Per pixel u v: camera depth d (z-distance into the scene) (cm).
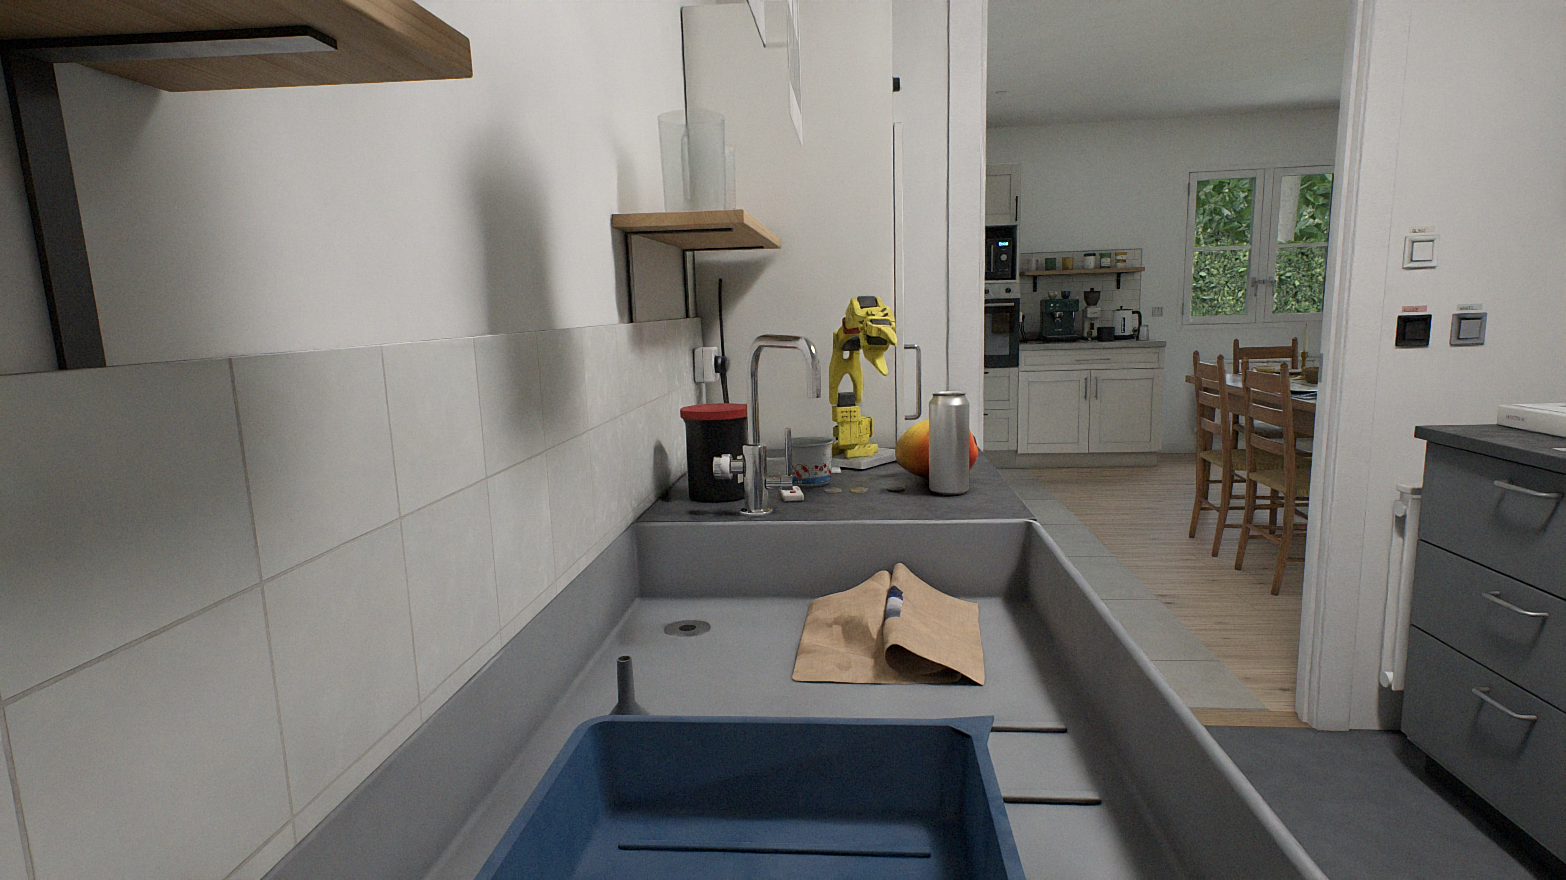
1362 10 214.3
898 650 103.9
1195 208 633.5
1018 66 470.9
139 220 43.9
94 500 39.3
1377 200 217.4
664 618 121.8
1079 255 645.3
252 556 49.1
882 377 186.7
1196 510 430.3
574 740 70.9
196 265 47.5
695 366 176.6
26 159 37.6
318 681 54.8
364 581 59.9
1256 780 217.7
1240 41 440.6
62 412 37.9
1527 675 177.5
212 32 36.0
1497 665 185.7
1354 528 231.4
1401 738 236.3
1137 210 637.2
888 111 177.4
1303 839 194.3
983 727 71.1
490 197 84.9
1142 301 647.7
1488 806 199.0
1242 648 298.3
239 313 50.6
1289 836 50.5
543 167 99.3
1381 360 224.8
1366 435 227.1
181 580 44.1
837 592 127.0
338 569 57.0
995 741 85.3
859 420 164.2
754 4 56.1
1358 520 231.0
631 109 138.2
